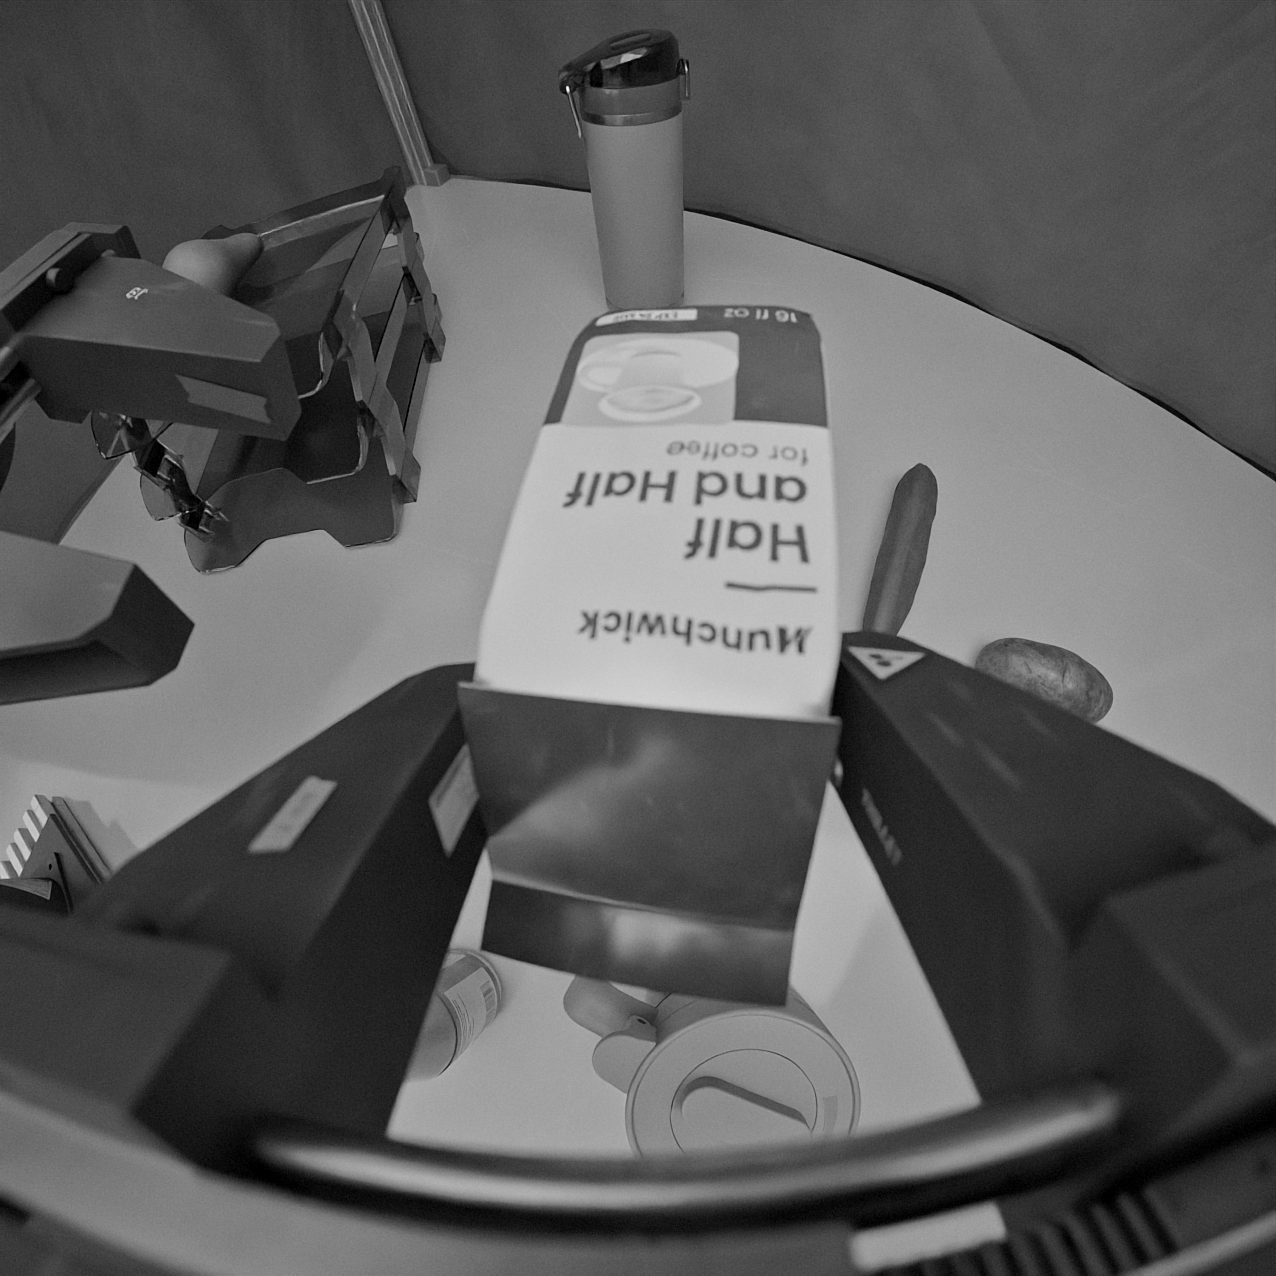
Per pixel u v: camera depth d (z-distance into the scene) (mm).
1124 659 342
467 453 441
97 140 306
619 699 73
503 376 472
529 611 81
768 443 87
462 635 381
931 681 74
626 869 81
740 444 88
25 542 61
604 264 436
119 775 353
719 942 80
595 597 79
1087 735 55
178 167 389
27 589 58
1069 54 247
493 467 433
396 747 70
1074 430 424
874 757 71
